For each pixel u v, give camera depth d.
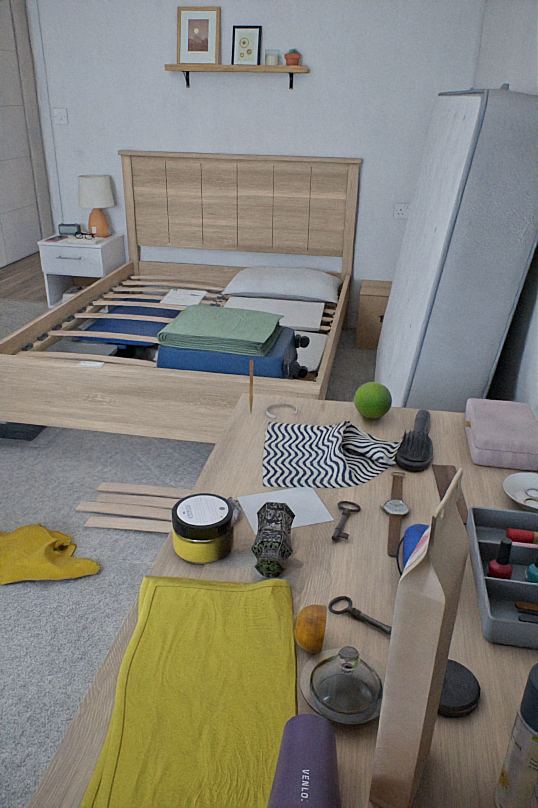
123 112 3.826
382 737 0.562
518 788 0.564
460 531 0.521
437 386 1.709
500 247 1.531
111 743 0.649
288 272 3.745
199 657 0.750
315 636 0.732
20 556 1.958
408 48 3.424
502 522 0.973
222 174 3.825
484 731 0.672
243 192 3.848
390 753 0.566
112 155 3.947
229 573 0.886
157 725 0.668
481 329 1.623
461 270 1.569
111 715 0.681
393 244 3.873
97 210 3.950
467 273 1.570
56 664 1.674
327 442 1.190
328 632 0.792
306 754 0.580
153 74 3.706
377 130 3.621
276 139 3.737
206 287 3.874
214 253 4.096
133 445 2.716
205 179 3.855
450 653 0.765
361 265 3.961
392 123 3.592
